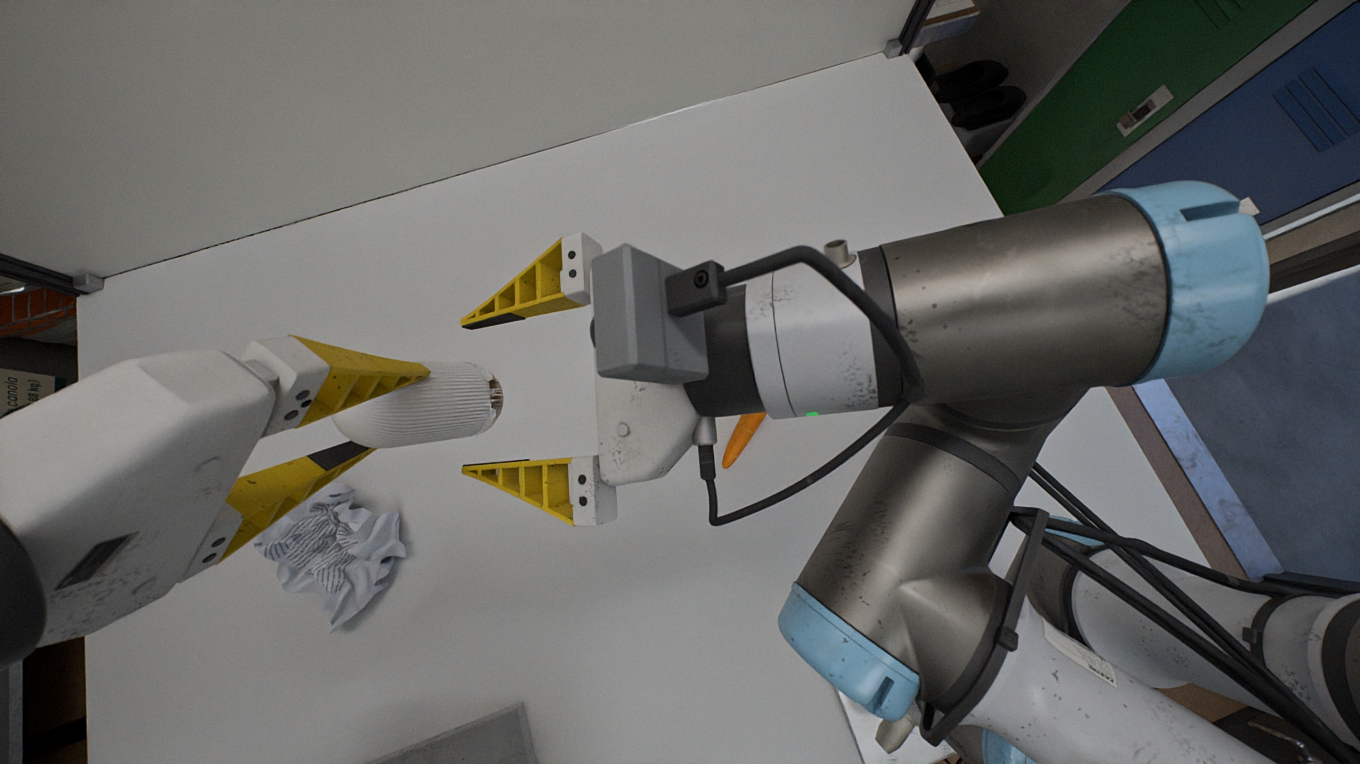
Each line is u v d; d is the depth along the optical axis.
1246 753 0.145
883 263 0.144
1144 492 0.547
